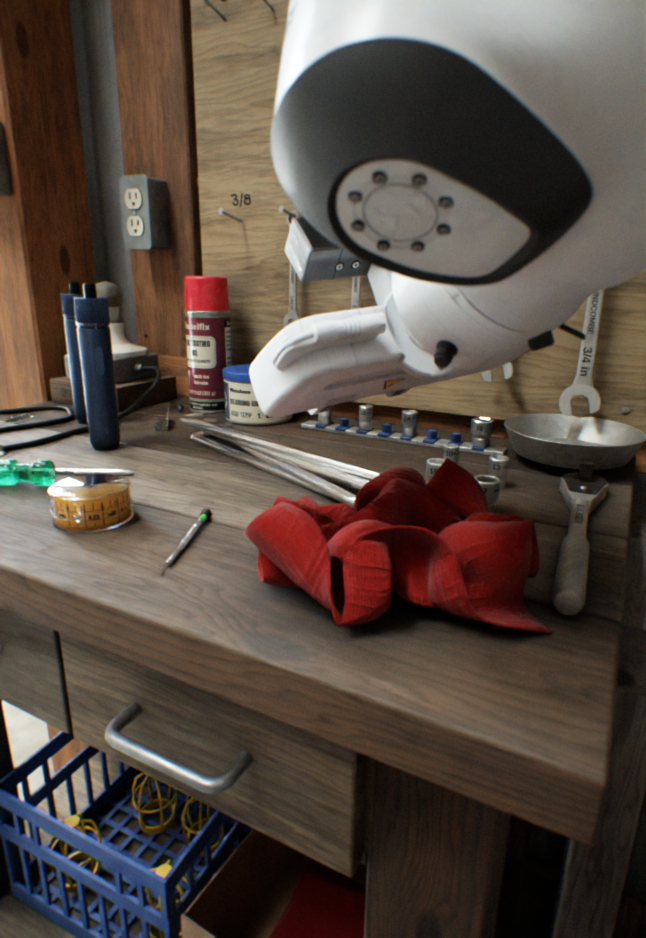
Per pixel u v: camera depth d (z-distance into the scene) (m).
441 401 0.806
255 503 0.545
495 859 0.397
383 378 0.379
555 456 0.619
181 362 1.019
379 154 0.182
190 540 0.466
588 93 0.179
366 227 0.213
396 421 0.862
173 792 1.024
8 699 0.582
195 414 0.746
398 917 0.437
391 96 0.173
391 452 0.713
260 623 0.357
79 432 0.769
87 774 0.951
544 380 0.738
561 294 0.260
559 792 0.260
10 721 1.461
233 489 0.579
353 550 0.341
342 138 0.184
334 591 0.376
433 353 0.316
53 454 0.680
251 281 0.894
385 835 0.421
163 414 0.884
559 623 0.363
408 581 0.360
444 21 0.169
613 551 0.461
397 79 0.171
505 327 0.282
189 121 0.898
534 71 0.176
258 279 0.888
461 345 0.302
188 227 0.941
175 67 0.878
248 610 0.370
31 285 0.946
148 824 0.965
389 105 0.174
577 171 0.195
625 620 0.662
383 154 0.181
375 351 0.339
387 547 0.349
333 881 0.856
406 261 0.226
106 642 0.385
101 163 1.035
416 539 0.359
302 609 0.373
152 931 0.812
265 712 0.333
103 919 0.757
